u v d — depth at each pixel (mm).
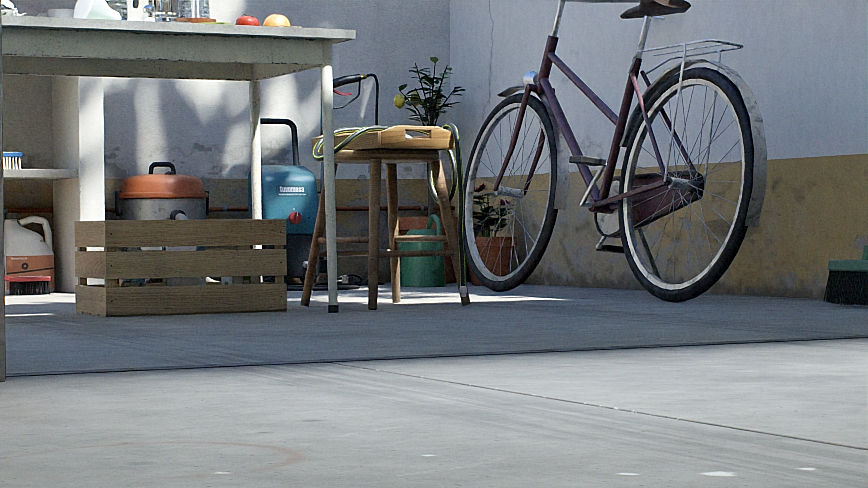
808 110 5397
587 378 2675
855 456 1755
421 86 7462
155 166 6704
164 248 6566
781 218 5519
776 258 5544
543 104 6056
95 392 2527
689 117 5956
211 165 7066
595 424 2059
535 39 6870
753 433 1955
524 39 6947
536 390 2489
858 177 5194
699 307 4899
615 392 2448
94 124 6422
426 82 7299
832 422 2054
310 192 6917
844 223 5252
